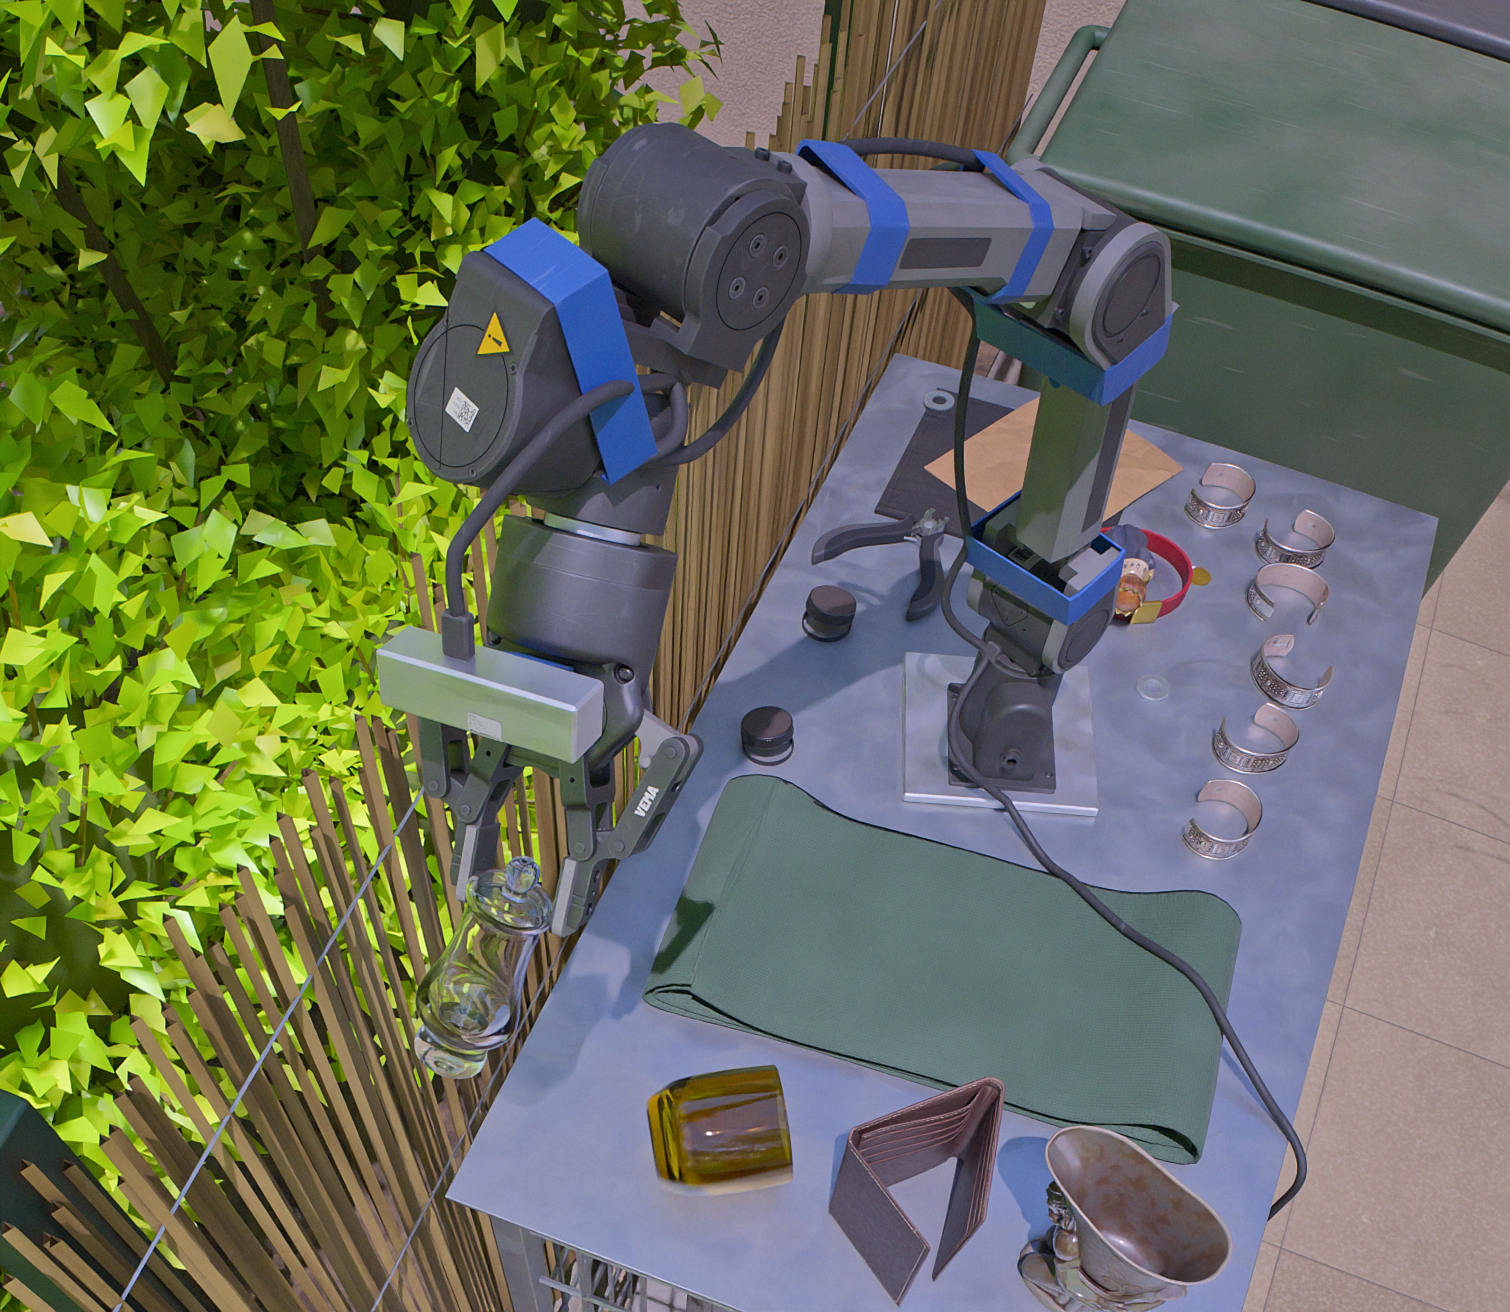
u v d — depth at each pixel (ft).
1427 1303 5.555
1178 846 3.251
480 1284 4.281
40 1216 1.940
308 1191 2.756
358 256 3.624
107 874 3.085
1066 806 3.258
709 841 3.178
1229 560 3.583
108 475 2.844
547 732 1.702
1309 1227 5.674
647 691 1.901
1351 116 3.757
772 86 6.778
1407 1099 5.876
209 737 3.261
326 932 2.334
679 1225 2.927
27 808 2.986
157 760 2.924
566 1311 4.256
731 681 3.438
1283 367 3.931
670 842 3.266
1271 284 3.713
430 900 2.733
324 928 2.322
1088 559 2.756
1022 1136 2.989
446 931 4.001
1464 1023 6.006
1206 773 3.327
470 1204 2.949
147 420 3.096
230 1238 2.493
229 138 2.404
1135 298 2.037
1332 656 3.463
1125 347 2.130
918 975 3.077
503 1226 3.158
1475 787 6.468
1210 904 3.046
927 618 3.508
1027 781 3.264
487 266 1.463
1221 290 3.793
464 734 2.051
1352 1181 5.744
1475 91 3.842
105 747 2.682
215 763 3.290
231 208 4.100
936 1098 2.624
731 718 3.396
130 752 2.789
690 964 3.010
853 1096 3.026
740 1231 2.920
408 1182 3.285
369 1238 5.700
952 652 3.466
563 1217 2.936
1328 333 3.774
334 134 3.578
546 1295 3.690
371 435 4.608
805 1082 3.040
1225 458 3.727
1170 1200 2.549
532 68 3.671
